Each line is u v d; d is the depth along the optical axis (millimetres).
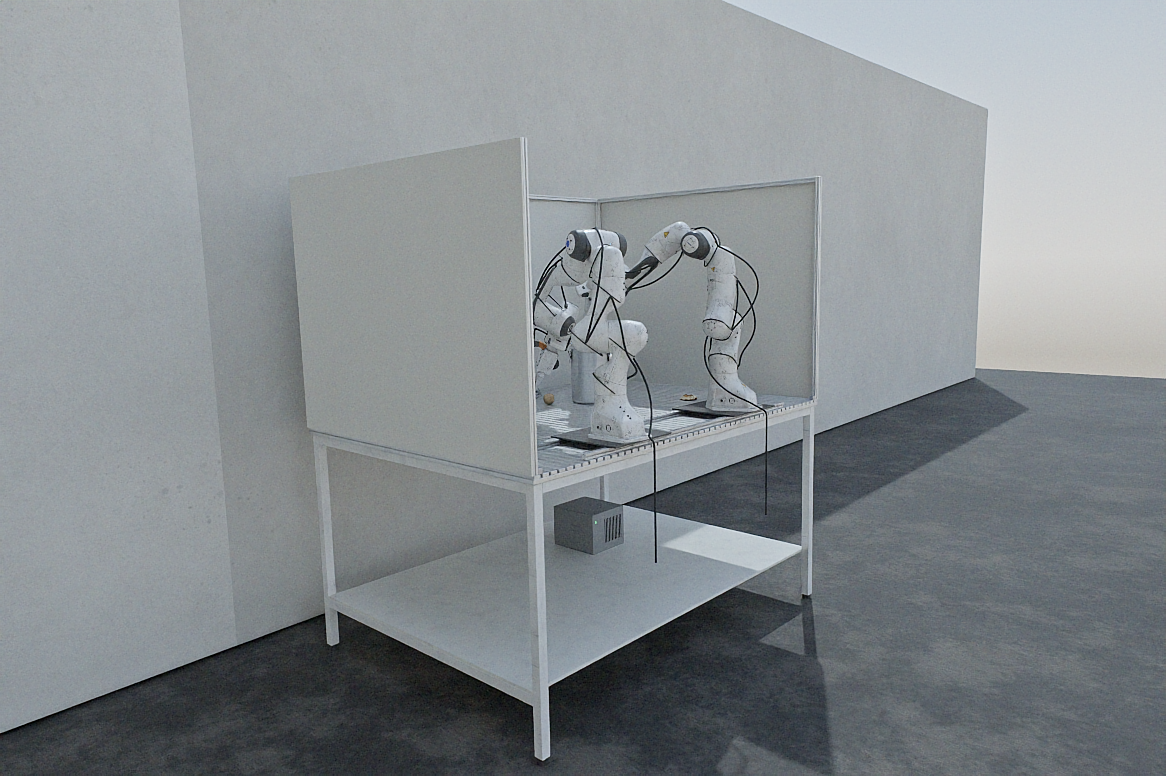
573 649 2794
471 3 4048
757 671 3092
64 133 2803
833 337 7391
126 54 2926
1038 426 7449
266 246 3355
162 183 3043
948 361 9765
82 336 2886
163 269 3067
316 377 3142
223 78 3180
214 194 3185
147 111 2989
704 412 3220
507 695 2960
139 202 2990
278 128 3357
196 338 3174
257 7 3260
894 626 3450
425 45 3863
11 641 2802
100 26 2862
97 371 2929
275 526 3477
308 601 3621
